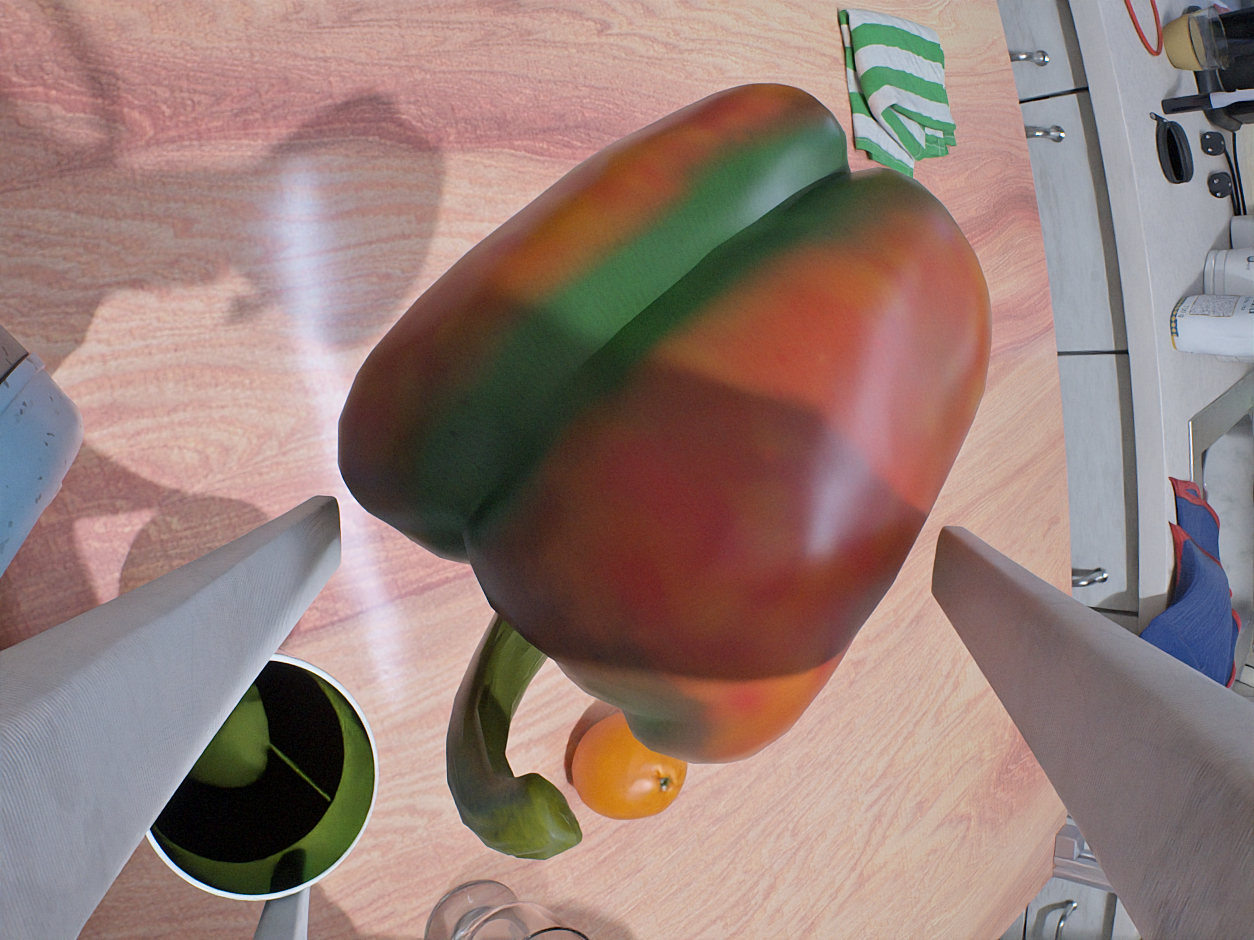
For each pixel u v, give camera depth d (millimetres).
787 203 109
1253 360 1037
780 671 94
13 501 119
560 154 440
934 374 101
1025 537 771
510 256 102
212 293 336
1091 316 971
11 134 273
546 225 103
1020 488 760
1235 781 50
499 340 98
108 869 57
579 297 99
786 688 95
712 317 95
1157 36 967
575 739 462
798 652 94
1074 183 940
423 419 100
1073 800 73
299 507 110
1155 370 905
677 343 94
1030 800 825
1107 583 1031
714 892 534
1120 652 73
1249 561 1297
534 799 84
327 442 372
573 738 461
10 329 282
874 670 627
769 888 568
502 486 98
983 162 711
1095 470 1013
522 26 421
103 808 57
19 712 50
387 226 384
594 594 89
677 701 93
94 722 57
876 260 99
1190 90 1058
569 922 463
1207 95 898
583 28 445
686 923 520
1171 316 929
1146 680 66
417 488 102
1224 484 1309
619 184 104
